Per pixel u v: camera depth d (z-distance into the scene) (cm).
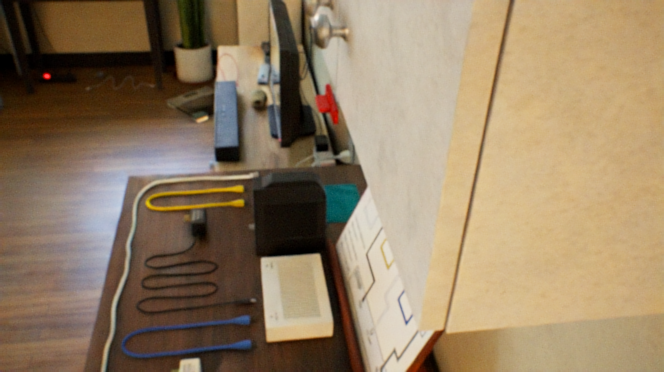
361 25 52.8
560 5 28.2
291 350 109.3
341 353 109.2
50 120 324.7
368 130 52.2
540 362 70.7
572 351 63.5
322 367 106.5
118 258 127.7
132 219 138.7
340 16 63.2
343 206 145.8
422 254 38.0
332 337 112.2
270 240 128.0
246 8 285.2
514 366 77.9
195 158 299.1
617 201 35.8
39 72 367.9
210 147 308.3
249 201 146.2
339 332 113.3
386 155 46.1
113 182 279.4
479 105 30.8
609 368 57.0
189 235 134.8
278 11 212.5
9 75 368.3
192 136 316.6
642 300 41.3
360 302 113.7
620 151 33.7
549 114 31.5
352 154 183.5
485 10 27.9
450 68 31.1
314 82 271.5
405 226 41.7
